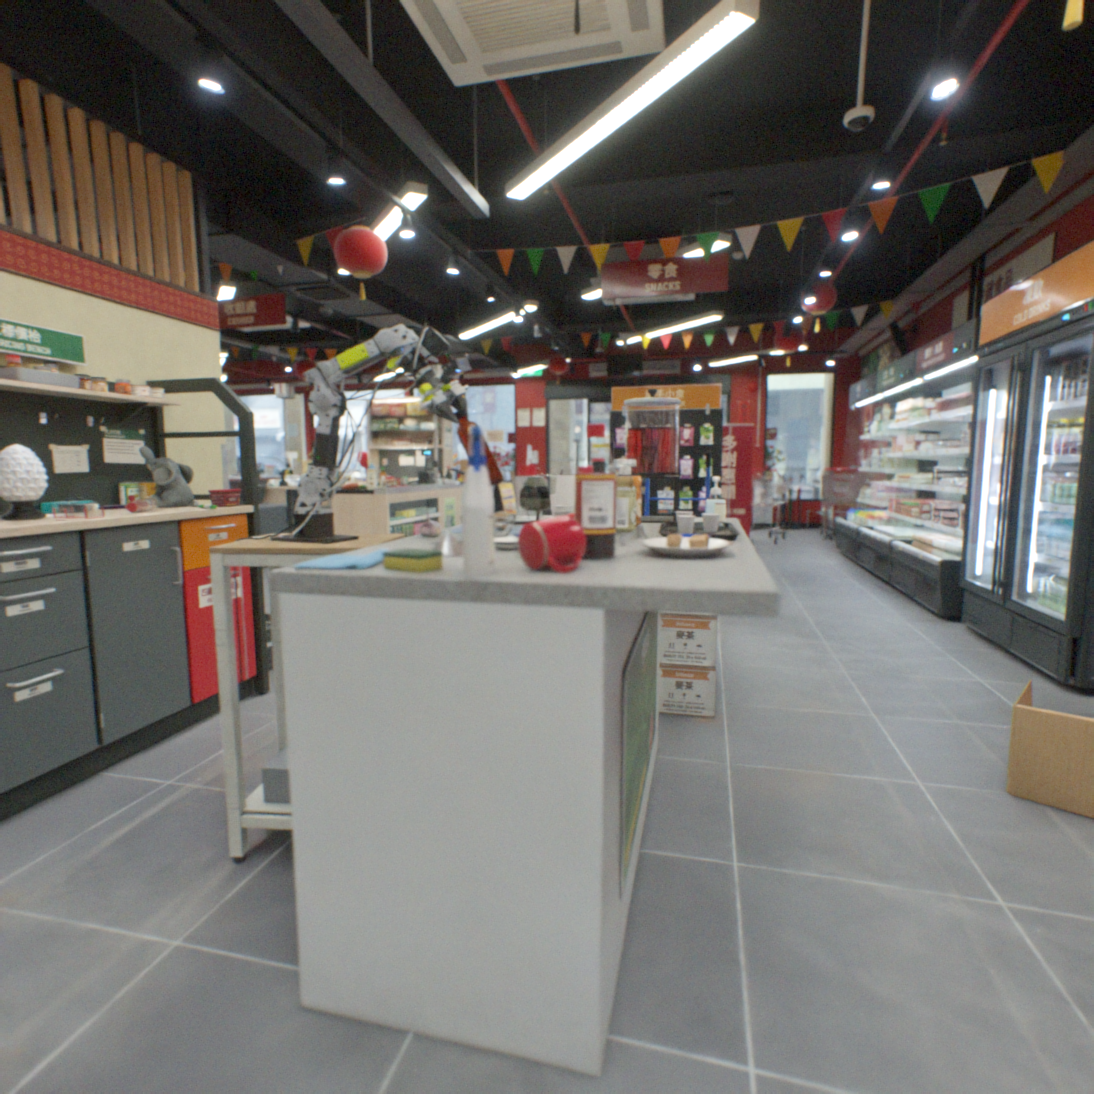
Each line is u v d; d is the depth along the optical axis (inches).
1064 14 128.69
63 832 75.67
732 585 40.11
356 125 145.34
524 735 43.34
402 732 45.71
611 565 48.54
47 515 93.02
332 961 49.66
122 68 141.49
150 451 112.99
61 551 82.62
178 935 58.77
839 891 64.05
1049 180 146.42
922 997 51.56
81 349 105.48
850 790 83.87
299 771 48.37
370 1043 47.60
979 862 68.73
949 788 84.25
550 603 41.80
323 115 133.05
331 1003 50.14
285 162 183.13
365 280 237.08
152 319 120.96
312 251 204.99
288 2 79.60
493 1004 46.42
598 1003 44.27
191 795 83.80
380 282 247.92
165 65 140.12
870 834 73.87
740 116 160.59
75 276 106.27
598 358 425.87
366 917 48.37
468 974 46.67
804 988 52.30
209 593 107.63
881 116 153.66
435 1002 47.68
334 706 46.90
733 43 133.23
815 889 64.37
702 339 431.27
